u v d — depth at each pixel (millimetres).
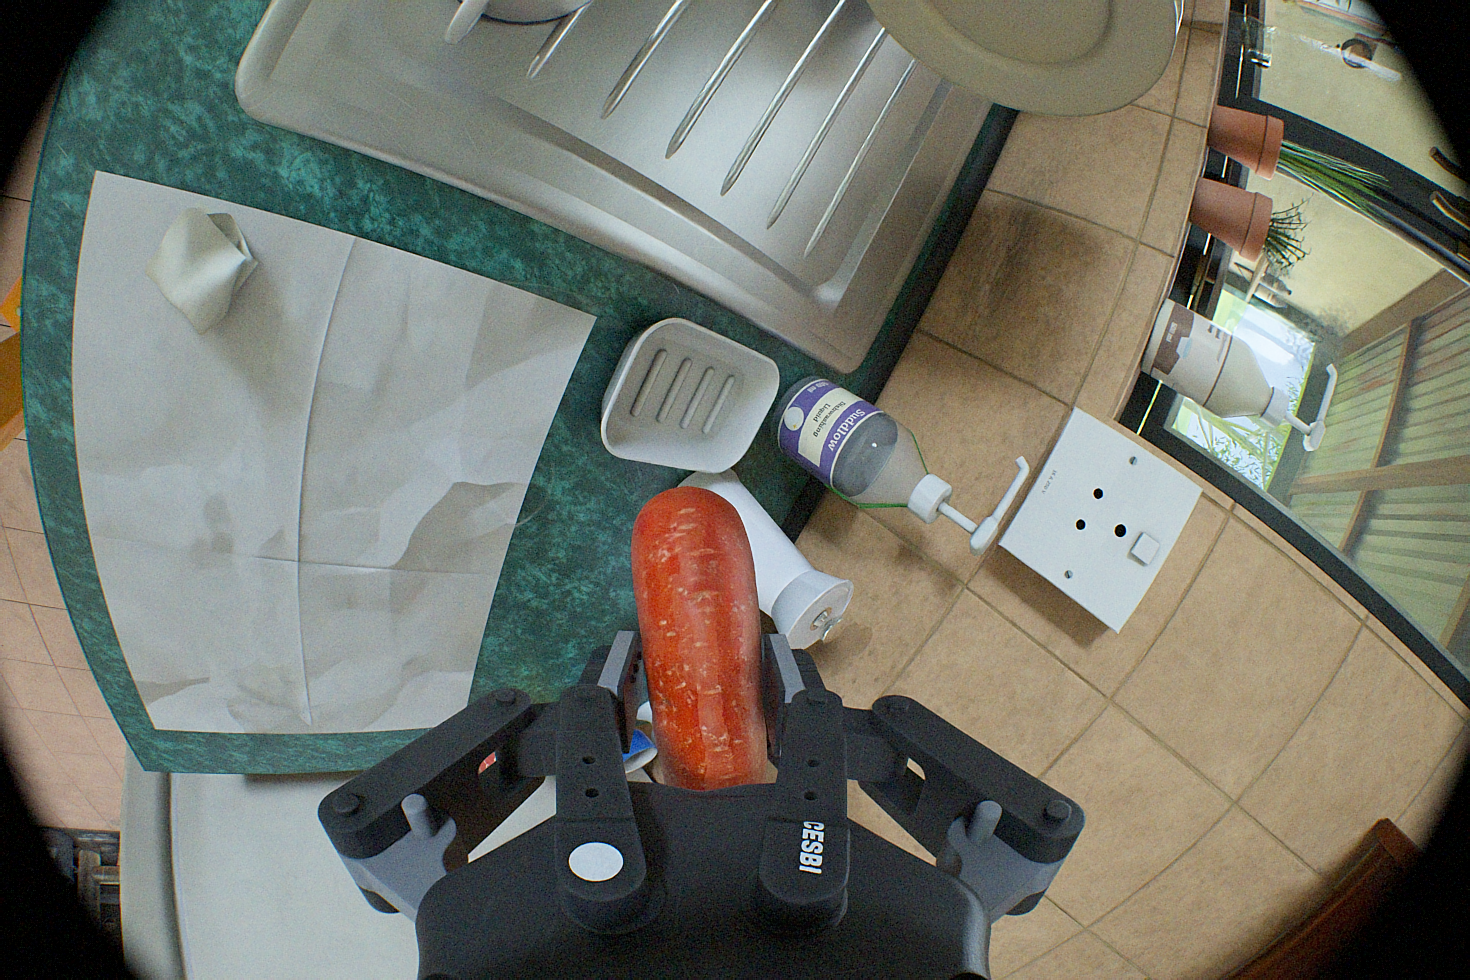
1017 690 326
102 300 67
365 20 94
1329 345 215
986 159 378
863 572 438
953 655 369
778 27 208
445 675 302
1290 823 128
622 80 184
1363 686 117
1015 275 368
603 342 264
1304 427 200
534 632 344
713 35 193
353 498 203
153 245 78
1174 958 144
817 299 352
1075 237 328
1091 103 185
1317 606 163
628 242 235
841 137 285
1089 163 313
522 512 286
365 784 56
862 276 367
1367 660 119
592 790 65
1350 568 185
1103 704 276
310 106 100
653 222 239
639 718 513
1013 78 209
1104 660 283
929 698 375
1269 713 174
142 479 108
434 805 62
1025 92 214
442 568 263
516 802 85
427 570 255
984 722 338
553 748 93
